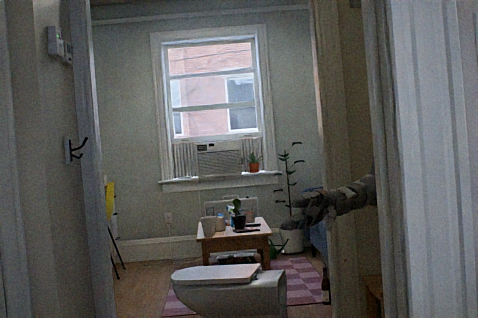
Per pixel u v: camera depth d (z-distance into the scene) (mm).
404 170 979
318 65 2993
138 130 6645
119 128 6637
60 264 2398
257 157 6817
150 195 6665
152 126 6650
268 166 6689
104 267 2958
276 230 6712
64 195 2565
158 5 6623
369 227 3021
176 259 6566
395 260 1031
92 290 2950
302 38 6691
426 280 989
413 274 984
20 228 2279
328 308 4308
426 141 981
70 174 2707
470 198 983
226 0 6650
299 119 6709
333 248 3001
